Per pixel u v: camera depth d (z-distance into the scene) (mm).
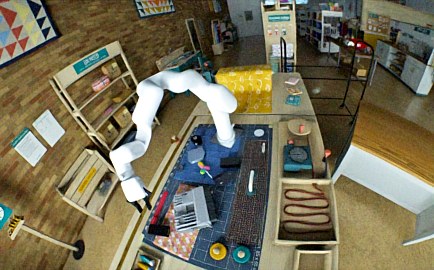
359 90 2570
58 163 1323
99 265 1101
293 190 634
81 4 1221
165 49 3460
